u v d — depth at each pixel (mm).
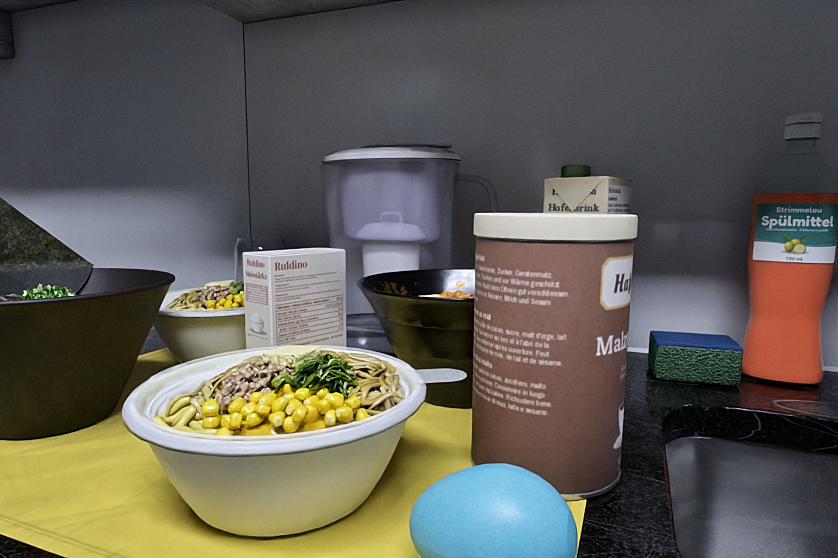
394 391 323
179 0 885
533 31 685
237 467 261
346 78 790
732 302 639
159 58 916
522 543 223
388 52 761
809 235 533
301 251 527
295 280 511
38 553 282
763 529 503
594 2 655
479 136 727
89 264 536
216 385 331
